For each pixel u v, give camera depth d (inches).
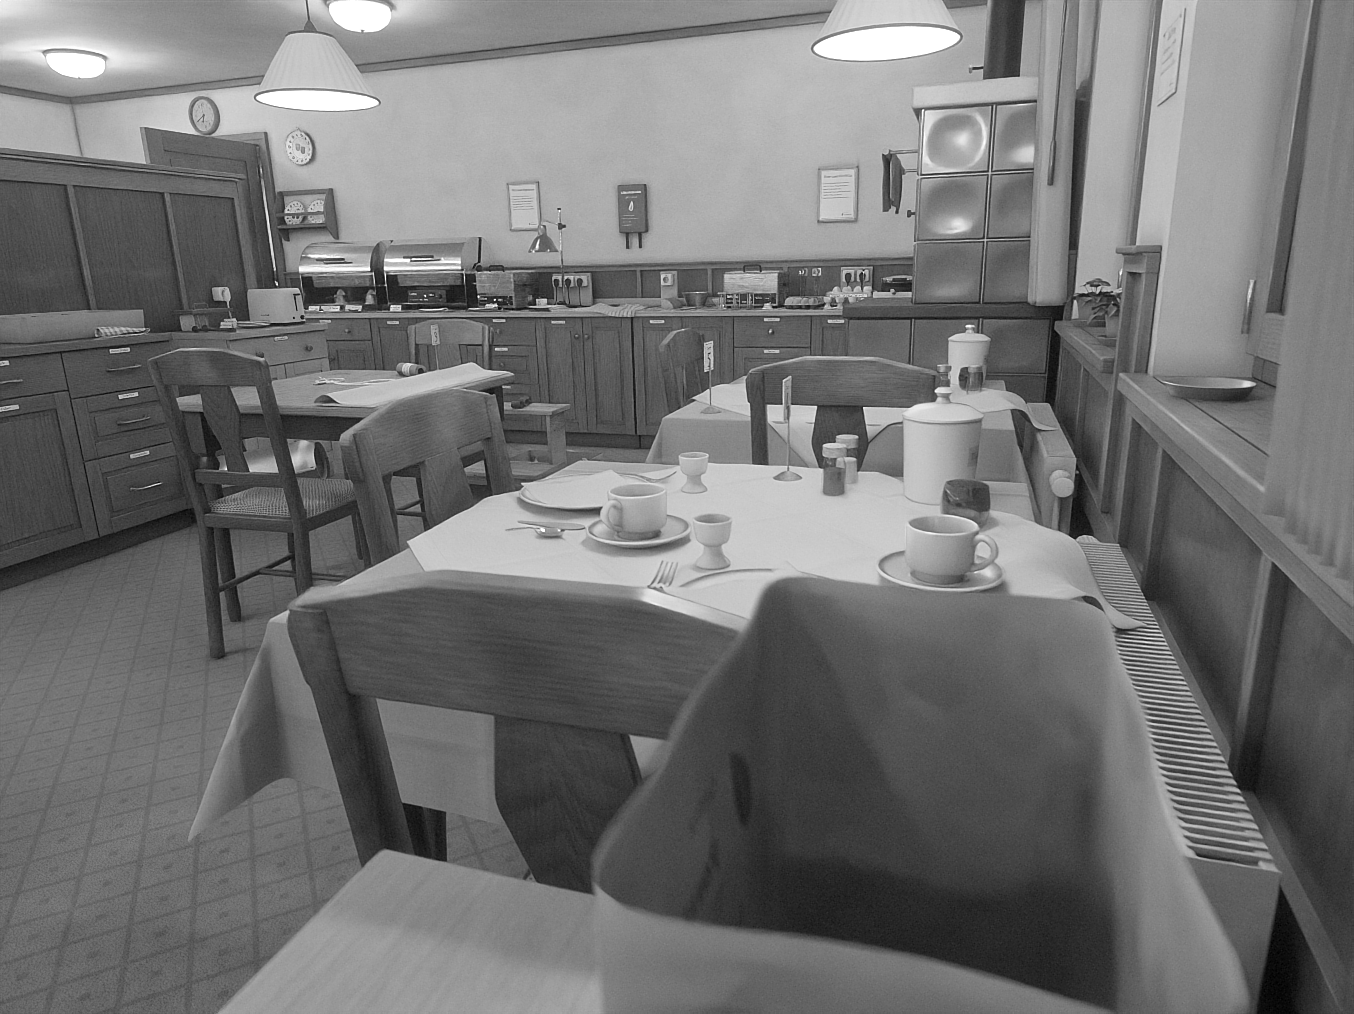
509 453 212.49
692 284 223.91
